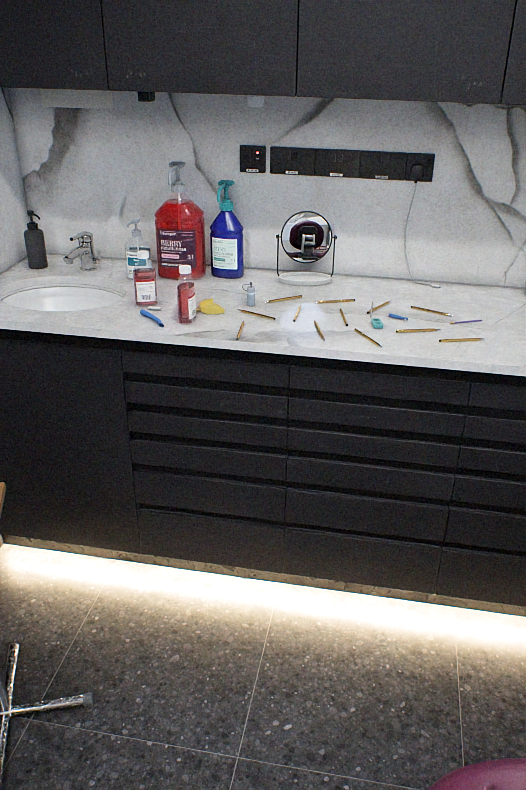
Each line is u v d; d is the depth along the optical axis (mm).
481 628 2284
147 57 1870
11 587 2416
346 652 2192
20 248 2505
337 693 2060
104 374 2094
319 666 2144
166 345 2045
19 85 1967
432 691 2070
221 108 2234
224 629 2267
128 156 2362
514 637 2252
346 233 2355
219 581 2456
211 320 2063
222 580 2461
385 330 2016
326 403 2005
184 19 1809
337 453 2080
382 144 2199
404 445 2025
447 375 1930
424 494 2094
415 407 1995
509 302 2223
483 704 2032
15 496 2401
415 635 2255
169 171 2152
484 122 2116
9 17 1884
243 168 2304
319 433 2057
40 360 2112
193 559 2392
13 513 2442
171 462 2208
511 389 1881
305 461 2114
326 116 2189
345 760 1875
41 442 2265
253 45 1810
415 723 1976
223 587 2431
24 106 2344
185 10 1799
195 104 2242
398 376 1923
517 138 2120
